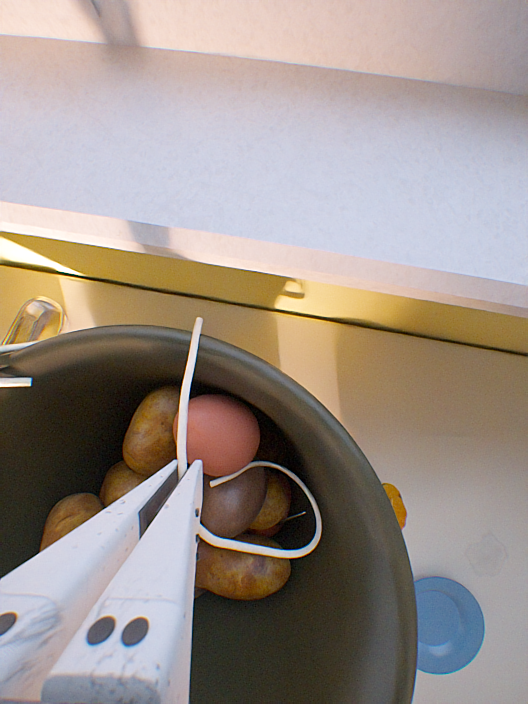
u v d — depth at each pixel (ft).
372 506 0.443
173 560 0.196
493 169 0.399
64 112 0.435
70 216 0.425
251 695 0.618
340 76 0.421
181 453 0.379
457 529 1.155
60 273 1.379
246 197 0.411
